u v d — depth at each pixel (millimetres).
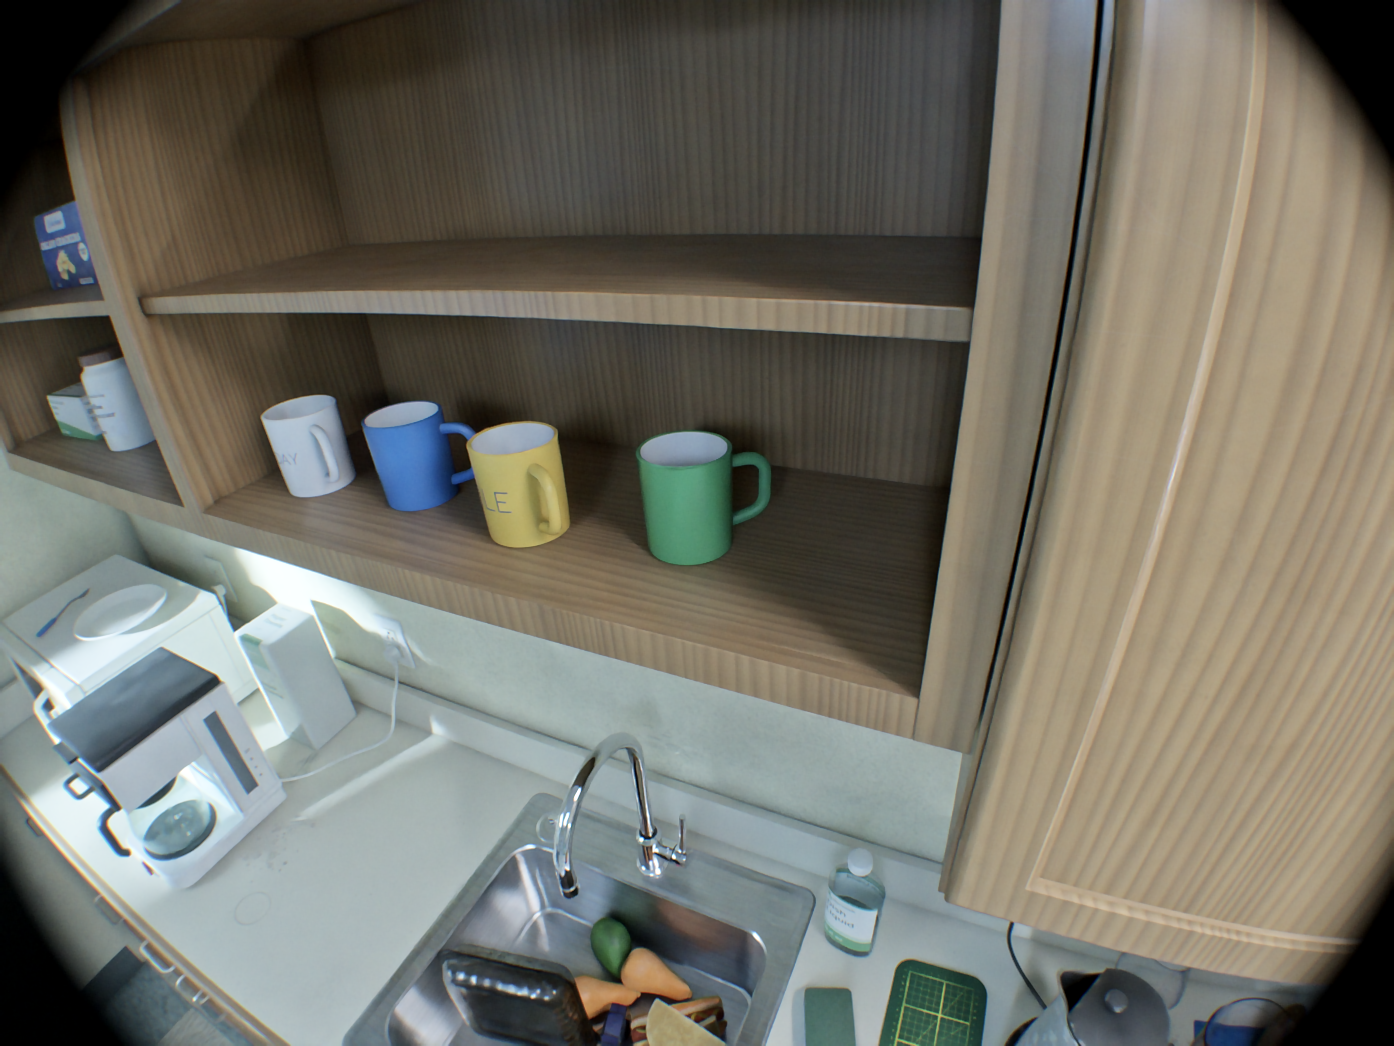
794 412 711
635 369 767
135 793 942
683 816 992
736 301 378
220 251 701
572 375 808
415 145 743
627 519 659
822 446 717
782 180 606
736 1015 1022
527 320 797
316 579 1314
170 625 1279
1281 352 250
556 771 1234
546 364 816
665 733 1076
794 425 719
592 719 1141
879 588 537
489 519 615
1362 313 229
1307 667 302
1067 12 237
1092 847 411
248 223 724
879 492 681
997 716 389
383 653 1280
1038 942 929
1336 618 285
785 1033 852
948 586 382
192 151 645
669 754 1098
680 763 1098
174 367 679
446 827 1168
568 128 663
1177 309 255
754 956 998
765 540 611
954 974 900
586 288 426
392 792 1238
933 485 686
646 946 1127
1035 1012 842
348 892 1054
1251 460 274
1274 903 371
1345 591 278
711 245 579
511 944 1135
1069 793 393
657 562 588
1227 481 282
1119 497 299
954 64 506
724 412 746
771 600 531
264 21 609
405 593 617
